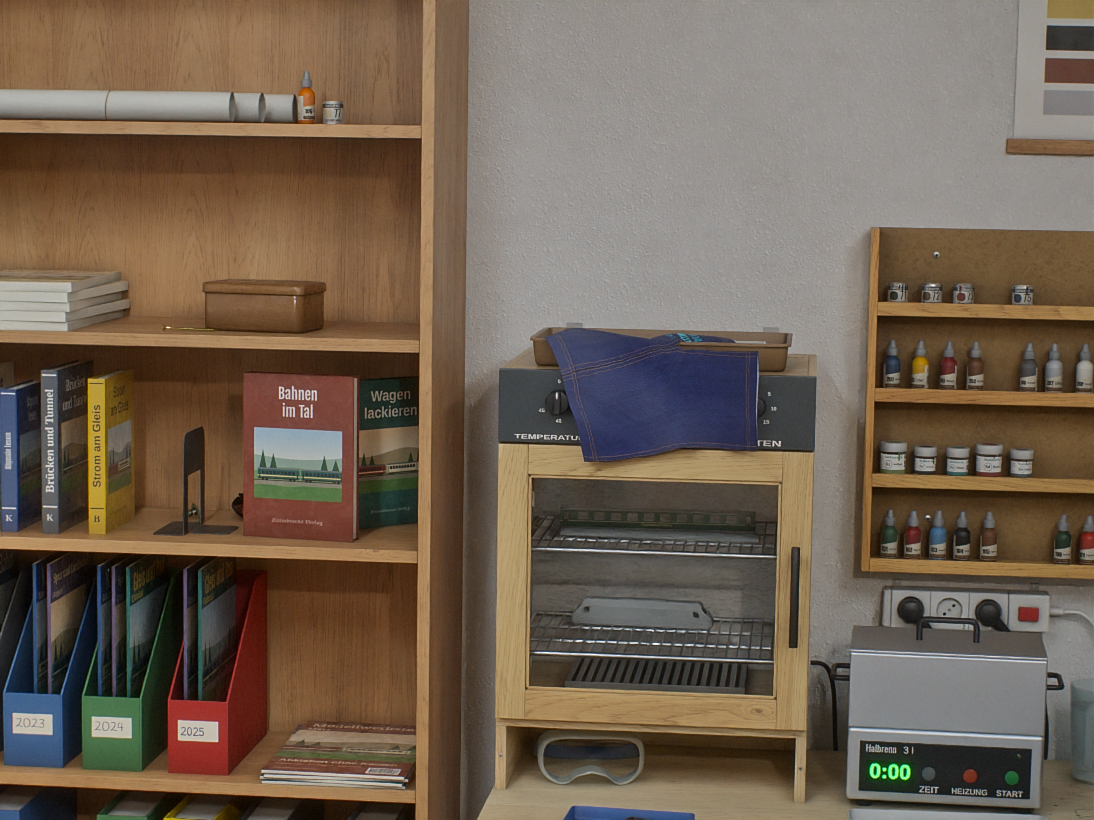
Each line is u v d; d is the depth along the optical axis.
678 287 3.626
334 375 3.443
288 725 3.746
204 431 3.709
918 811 3.238
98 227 3.693
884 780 3.314
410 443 3.600
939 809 3.327
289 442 3.448
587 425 3.280
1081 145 3.524
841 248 3.592
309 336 3.382
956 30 3.538
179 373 3.704
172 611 3.645
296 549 3.398
